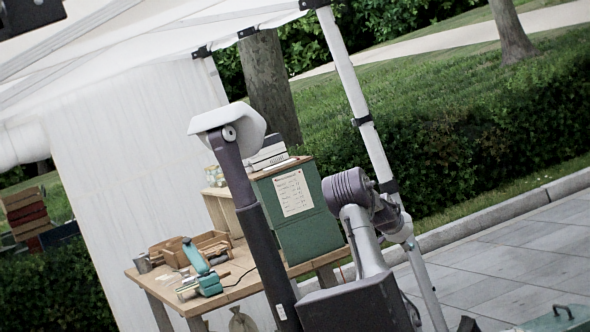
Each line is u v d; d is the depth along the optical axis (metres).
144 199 9.054
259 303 9.195
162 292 7.104
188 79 9.109
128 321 9.031
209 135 3.015
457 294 9.139
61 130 8.947
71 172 8.962
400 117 11.870
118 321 9.017
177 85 9.094
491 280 9.181
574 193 11.204
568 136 12.110
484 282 9.198
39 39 2.882
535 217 10.810
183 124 9.101
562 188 11.192
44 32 2.883
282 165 6.441
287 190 6.414
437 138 11.820
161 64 9.071
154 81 9.063
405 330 2.924
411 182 11.791
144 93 9.053
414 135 11.812
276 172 6.399
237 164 3.014
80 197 8.972
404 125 11.802
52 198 37.337
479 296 8.850
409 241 6.150
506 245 10.157
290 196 6.417
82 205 8.975
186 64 9.103
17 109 5.879
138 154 9.045
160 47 6.001
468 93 23.086
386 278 2.917
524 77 11.904
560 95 12.059
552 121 11.951
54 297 11.187
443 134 11.793
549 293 8.259
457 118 12.066
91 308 11.240
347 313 2.922
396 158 11.749
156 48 5.997
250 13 6.020
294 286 9.192
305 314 2.953
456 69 29.516
